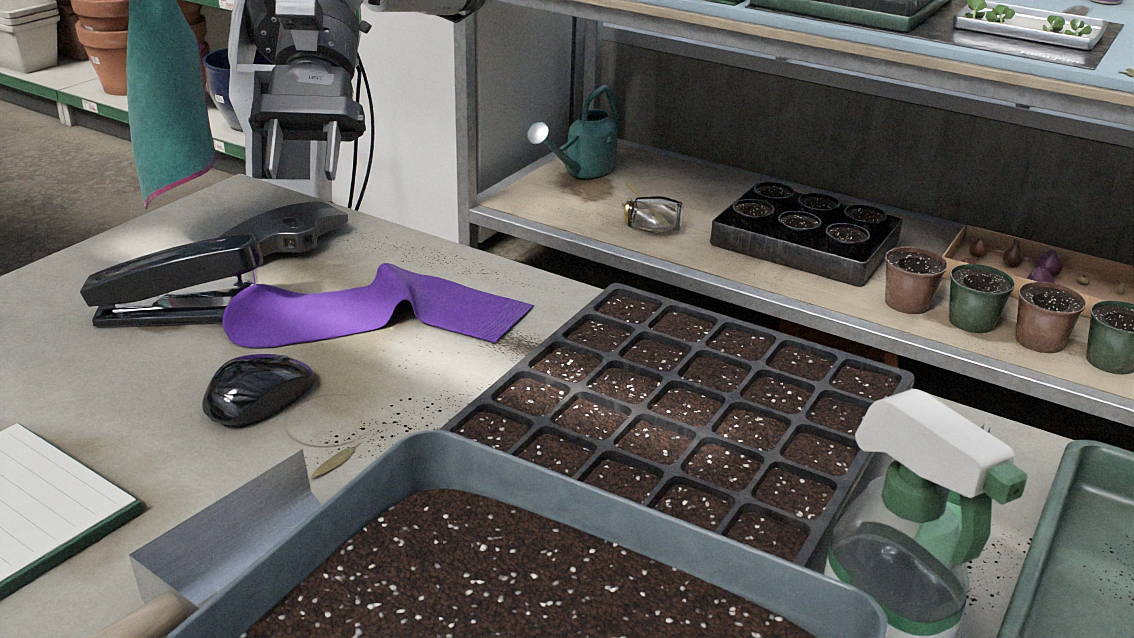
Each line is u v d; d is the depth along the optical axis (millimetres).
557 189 2721
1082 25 1926
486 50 2633
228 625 558
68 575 735
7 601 713
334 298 1062
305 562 603
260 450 858
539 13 2787
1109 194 2524
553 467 780
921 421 572
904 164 2751
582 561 621
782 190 2581
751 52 2863
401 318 1038
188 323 1016
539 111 2926
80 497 785
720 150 3008
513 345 1000
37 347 976
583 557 623
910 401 589
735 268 2388
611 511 628
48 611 708
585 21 2998
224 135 3233
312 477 832
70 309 1034
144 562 695
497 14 2629
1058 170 2562
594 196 2692
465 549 627
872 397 868
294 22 1149
